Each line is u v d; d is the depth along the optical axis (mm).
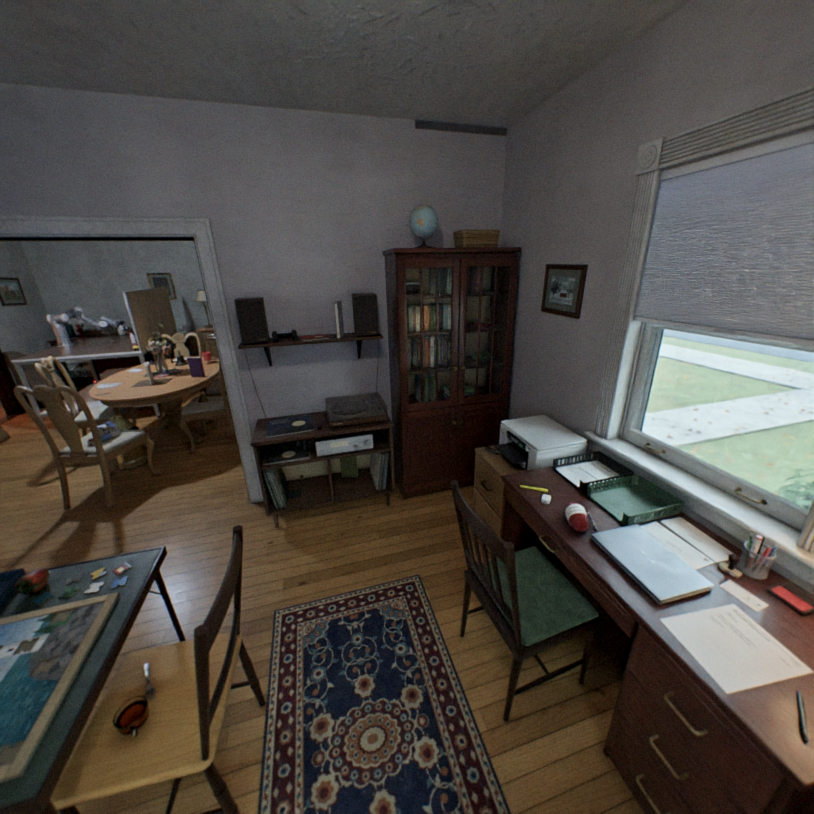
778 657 1013
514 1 1362
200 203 2249
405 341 2518
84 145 2017
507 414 3081
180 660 1338
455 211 2694
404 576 2241
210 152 2181
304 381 2797
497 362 2855
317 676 1693
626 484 1797
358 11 1396
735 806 911
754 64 1213
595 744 1436
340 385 2889
